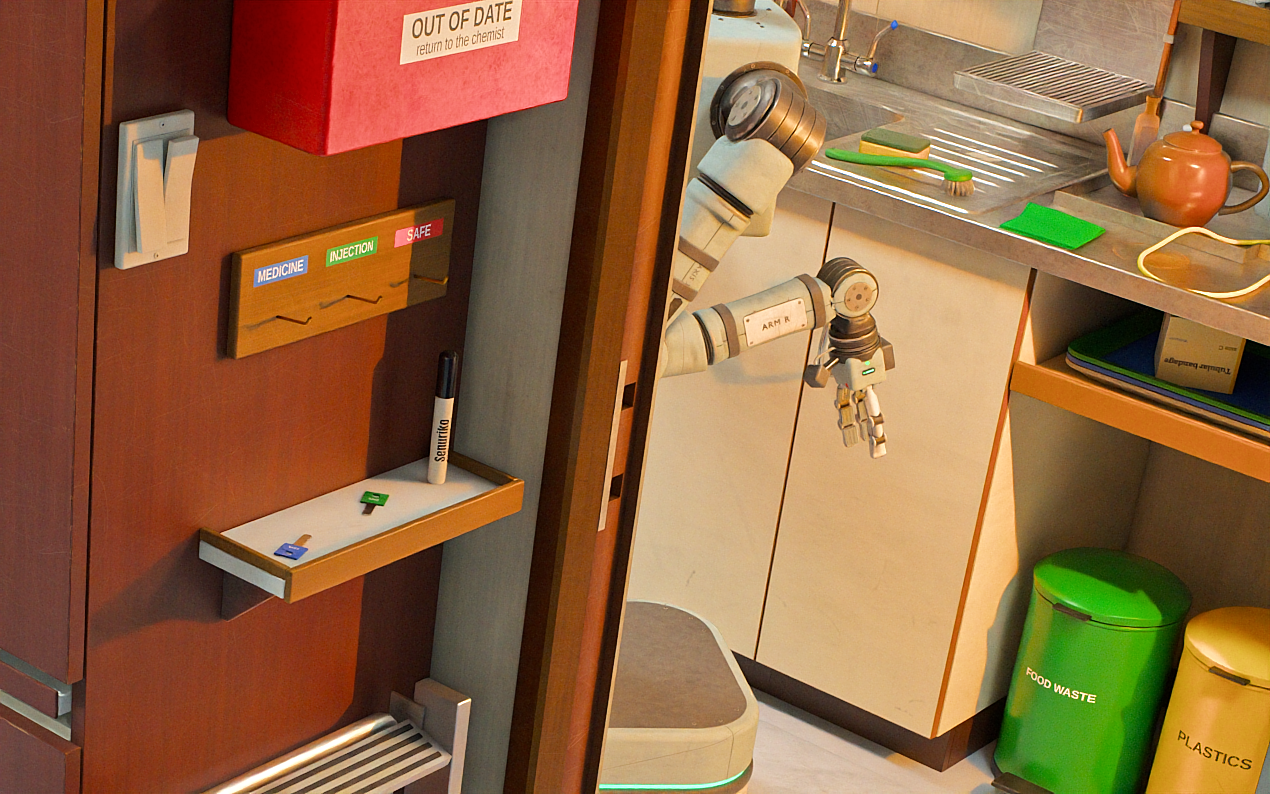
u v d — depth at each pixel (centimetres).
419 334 248.3
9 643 233.1
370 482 250.0
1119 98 405.8
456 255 247.9
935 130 423.0
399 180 237.1
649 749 371.2
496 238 250.2
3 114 210.7
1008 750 418.9
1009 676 429.4
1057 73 414.9
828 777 418.4
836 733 431.5
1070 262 369.5
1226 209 388.8
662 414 428.4
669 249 244.1
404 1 210.9
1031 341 386.0
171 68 209.8
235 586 239.3
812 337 404.8
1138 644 400.9
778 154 323.3
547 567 257.8
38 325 216.4
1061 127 426.8
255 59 211.8
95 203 209.4
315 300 232.7
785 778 416.7
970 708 422.2
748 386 415.5
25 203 212.5
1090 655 402.3
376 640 262.5
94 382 217.3
